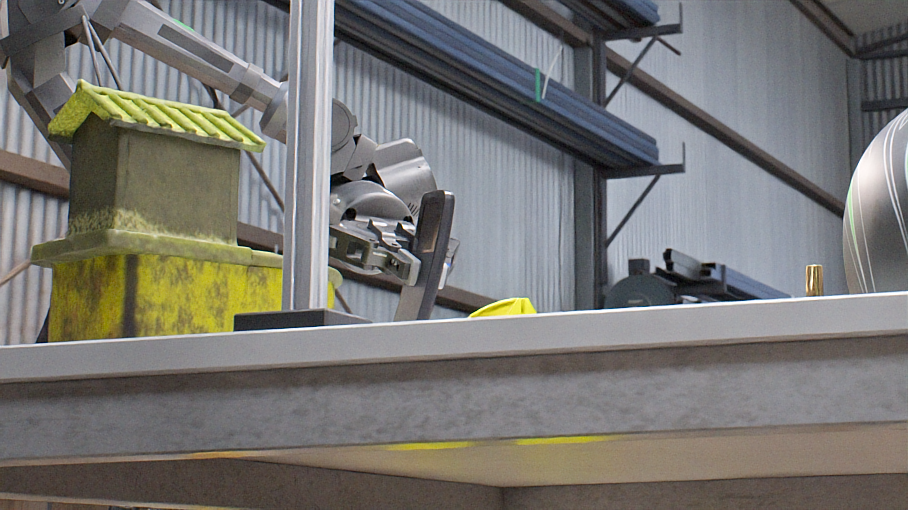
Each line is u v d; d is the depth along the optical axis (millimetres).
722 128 13708
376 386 1155
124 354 1195
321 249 1221
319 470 2078
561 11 11398
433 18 8732
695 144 13487
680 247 12963
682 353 1108
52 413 1211
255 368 1175
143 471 1771
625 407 1110
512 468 2163
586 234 11226
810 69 16518
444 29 8824
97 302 1435
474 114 10143
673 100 12794
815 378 1084
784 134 15574
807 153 16193
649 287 11069
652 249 12451
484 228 10140
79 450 1200
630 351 1117
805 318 1082
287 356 1164
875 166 1687
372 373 1157
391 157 1909
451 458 1985
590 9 11102
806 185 15629
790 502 2427
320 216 1226
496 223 10290
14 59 1800
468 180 9991
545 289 10794
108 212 1441
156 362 1187
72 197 1471
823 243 16383
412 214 1906
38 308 6678
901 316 1068
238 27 8078
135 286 1431
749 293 12001
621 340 1109
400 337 1147
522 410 1127
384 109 9197
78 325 1444
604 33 11525
